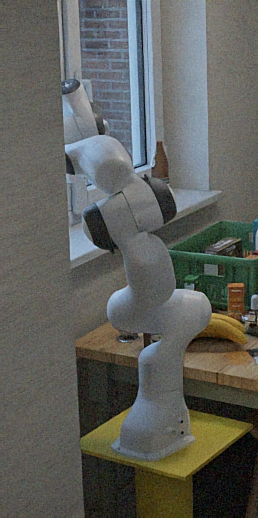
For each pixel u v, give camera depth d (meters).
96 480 3.369
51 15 1.831
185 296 2.664
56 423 1.986
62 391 1.991
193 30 3.664
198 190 3.811
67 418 2.016
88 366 3.125
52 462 1.990
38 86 1.823
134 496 3.550
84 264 3.173
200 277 3.326
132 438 2.694
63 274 1.951
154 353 2.703
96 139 2.564
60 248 1.933
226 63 3.795
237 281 3.266
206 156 3.761
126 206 2.444
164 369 2.698
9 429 1.865
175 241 3.626
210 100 3.724
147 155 3.767
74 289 3.143
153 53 3.659
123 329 2.707
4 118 1.756
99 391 3.127
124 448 2.714
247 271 3.236
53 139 1.877
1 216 1.779
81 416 3.253
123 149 2.529
